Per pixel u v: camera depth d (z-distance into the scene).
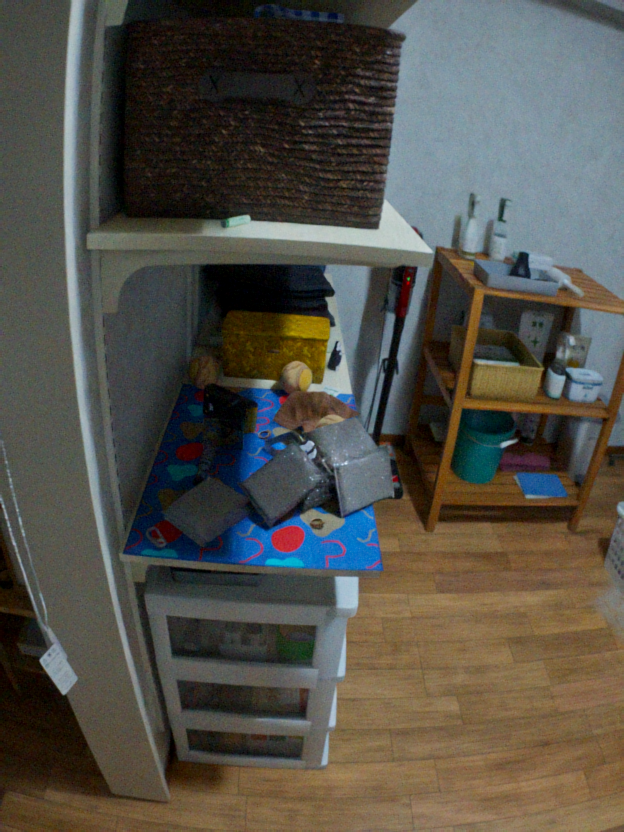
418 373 2.445
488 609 1.827
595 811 1.140
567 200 2.163
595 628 1.746
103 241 0.614
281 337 1.323
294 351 1.339
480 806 1.192
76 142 0.556
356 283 2.324
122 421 0.883
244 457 1.088
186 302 1.403
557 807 1.168
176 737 1.199
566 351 1.918
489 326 2.271
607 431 1.987
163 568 1.022
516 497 2.154
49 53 0.448
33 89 0.464
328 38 0.590
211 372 1.272
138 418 0.990
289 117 0.637
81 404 0.644
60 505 0.704
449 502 2.104
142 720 0.951
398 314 2.055
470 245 2.053
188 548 0.858
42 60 0.450
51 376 0.617
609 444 2.750
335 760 1.314
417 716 1.450
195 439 1.125
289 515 0.953
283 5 0.848
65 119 0.485
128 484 0.935
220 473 1.036
